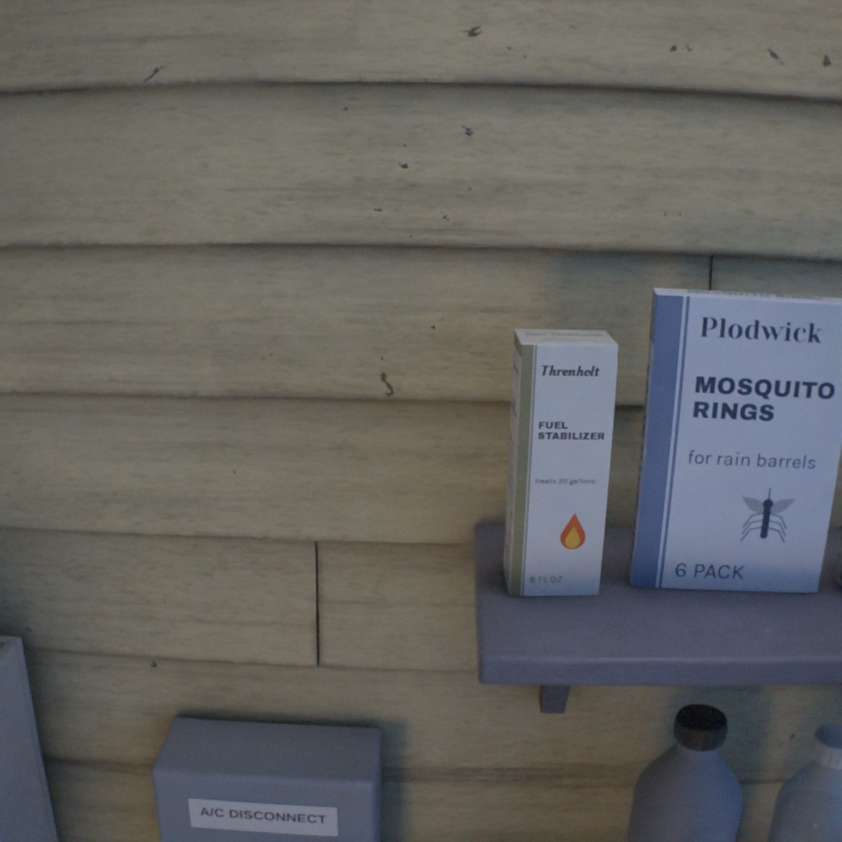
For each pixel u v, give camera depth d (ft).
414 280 2.409
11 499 2.621
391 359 2.453
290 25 2.221
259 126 2.311
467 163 2.308
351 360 2.459
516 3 2.187
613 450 2.513
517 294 2.405
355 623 2.686
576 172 2.300
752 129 2.255
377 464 2.550
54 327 2.475
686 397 2.075
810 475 2.093
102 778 2.921
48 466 2.595
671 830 2.306
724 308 2.008
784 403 2.052
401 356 2.451
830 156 2.258
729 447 2.096
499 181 2.313
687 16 2.172
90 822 2.960
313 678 2.768
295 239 2.365
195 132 2.320
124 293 2.449
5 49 2.258
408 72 2.233
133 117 2.318
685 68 2.199
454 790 2.867
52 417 2.565
